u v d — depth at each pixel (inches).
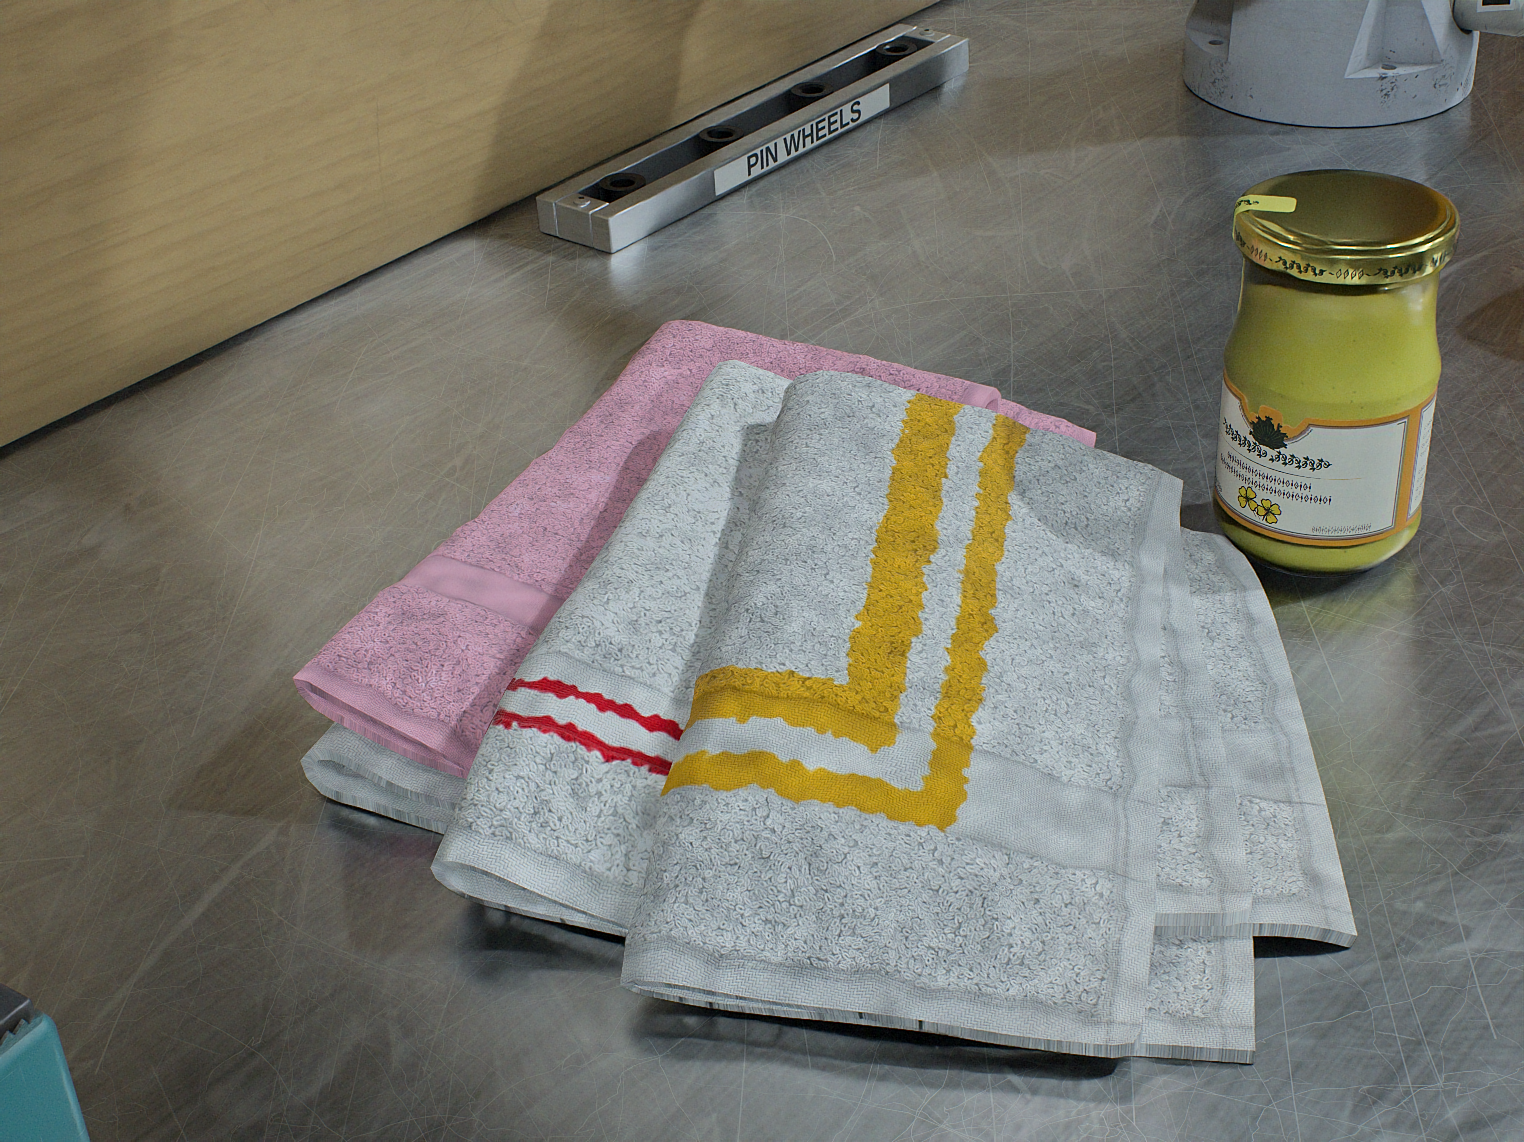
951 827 20.47
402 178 33.84
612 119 37.14
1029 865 20.33
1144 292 32.36
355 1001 20.49
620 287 33.28
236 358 31.83
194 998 20.61
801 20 40.30
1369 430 24.39
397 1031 20.13
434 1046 19.95
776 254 34.04
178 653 25.48
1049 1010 19.50
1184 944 20.41
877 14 42.06
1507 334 30.74
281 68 31.36
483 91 34.60
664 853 20.47
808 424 24.49
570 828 21.11
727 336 27.90
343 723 22.85
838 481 23.63
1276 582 25.74
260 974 20.85
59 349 29.91
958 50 39.99
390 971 20.81
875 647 21.72
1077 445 25.24
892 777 20.76
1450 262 32.77
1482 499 27.09
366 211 33.47
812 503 23.27
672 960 19.92
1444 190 34.99
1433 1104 18.84
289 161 32.00
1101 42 41.42
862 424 24.49
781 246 34.28
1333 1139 18.57
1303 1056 19.38
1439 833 21.83
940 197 35.61
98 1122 19.34
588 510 25.40
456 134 34.43
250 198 31.66
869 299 32.56
